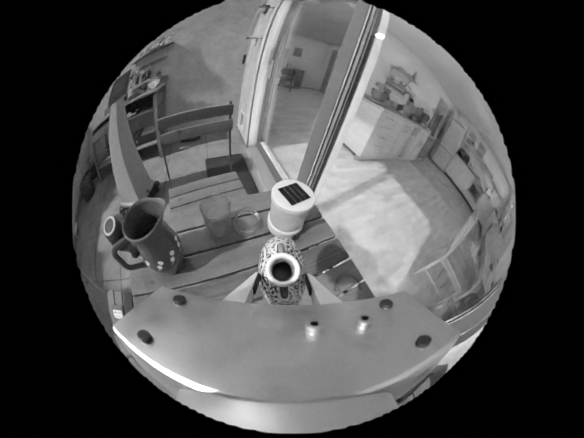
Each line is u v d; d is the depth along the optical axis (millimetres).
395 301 59
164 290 57
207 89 1624
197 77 1405
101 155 1105
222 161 1700
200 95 1642
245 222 463
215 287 336
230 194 852
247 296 107
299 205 376
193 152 1720
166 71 1051
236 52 1350
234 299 100
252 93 1494
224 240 415
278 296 148
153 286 282
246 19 894
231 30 997
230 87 1760
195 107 1742
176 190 784
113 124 467
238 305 59
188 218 425
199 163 1621
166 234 258
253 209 497
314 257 443
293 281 117
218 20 720
